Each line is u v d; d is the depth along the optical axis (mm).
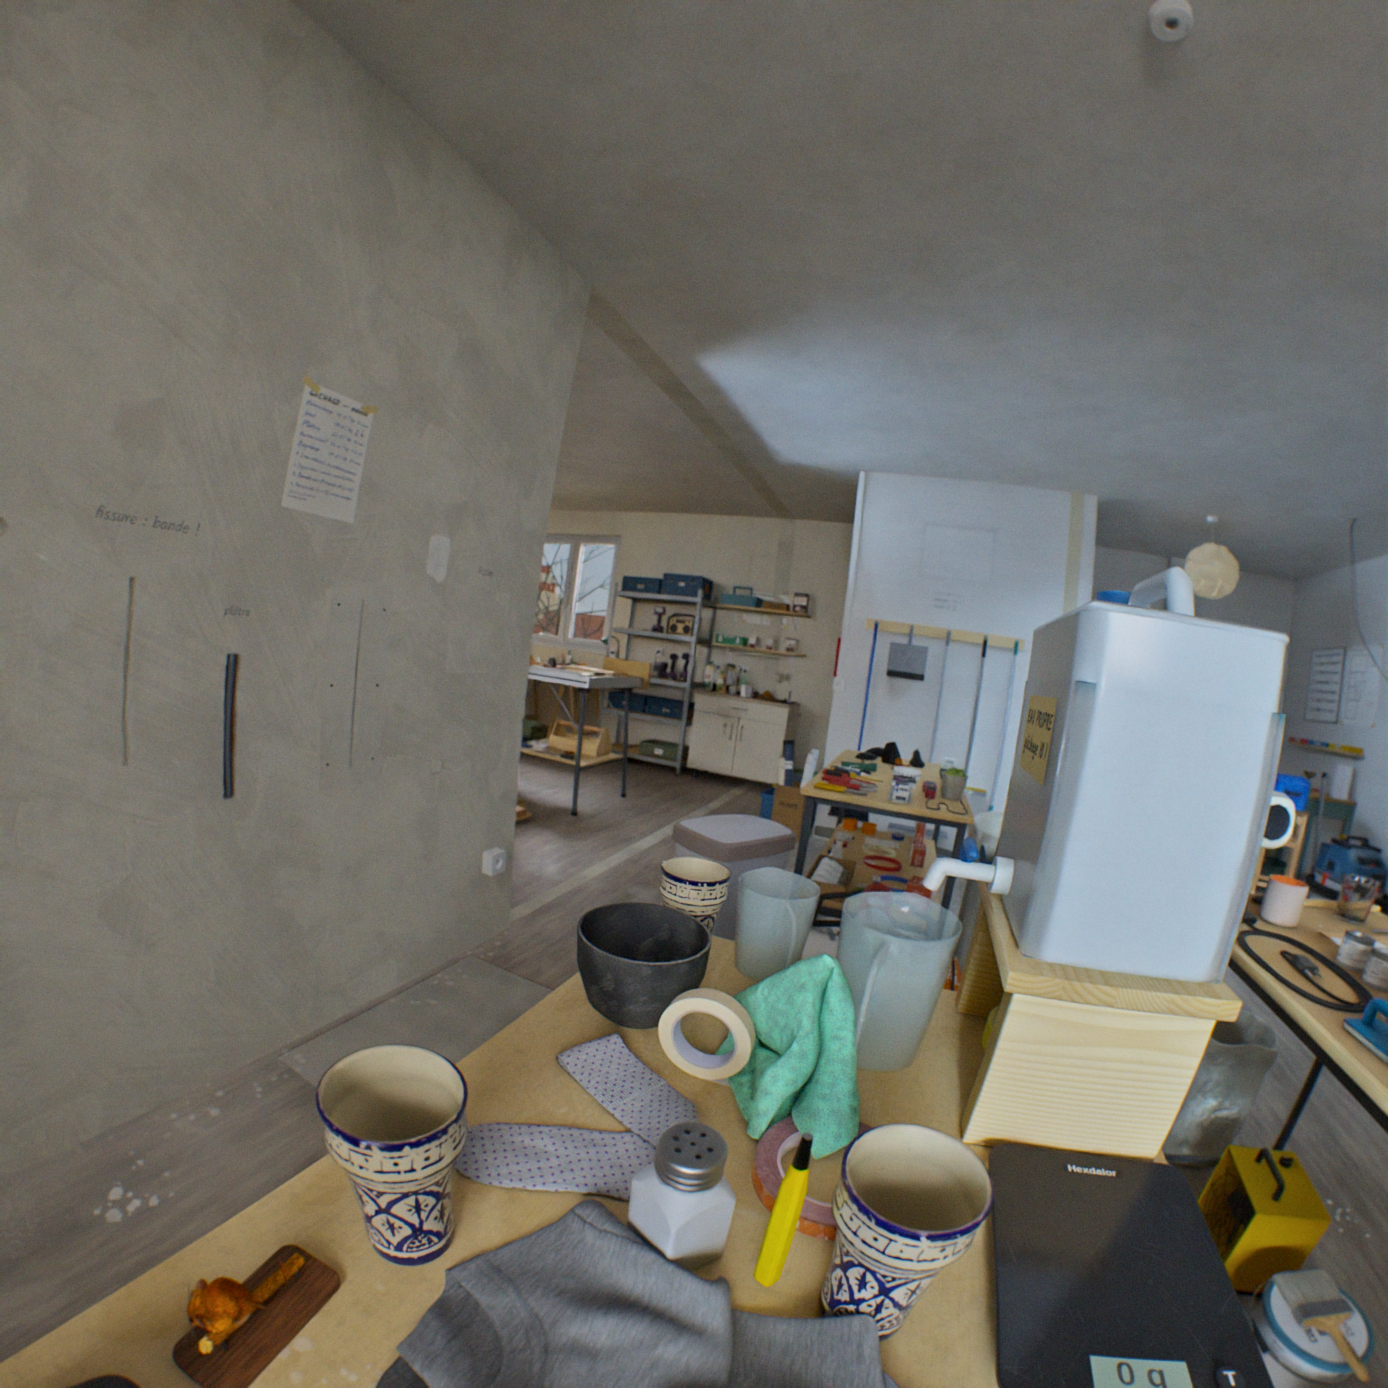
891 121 1064
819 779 1946
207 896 1034
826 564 5438
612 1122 394
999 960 413
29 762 674
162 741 927
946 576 3679
